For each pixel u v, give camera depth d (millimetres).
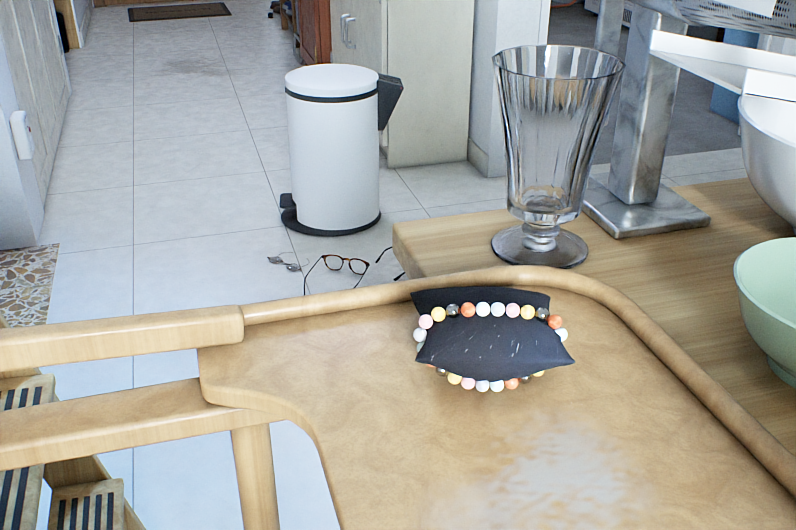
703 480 383
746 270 502
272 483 505
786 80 479
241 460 486
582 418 423
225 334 475
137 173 2679
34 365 446
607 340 486
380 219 2374
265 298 1984
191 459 1486
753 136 594
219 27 4540
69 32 4073
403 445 404
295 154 2216
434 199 2499
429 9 2486
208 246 2224
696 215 661
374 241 2251
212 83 3585
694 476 385
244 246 2224
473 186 2587
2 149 2077
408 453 399
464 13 2524
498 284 536
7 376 1039
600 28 685
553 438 409
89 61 3905
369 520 361
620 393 441
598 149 2877
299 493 1412
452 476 385
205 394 451
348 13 2883
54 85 3032
